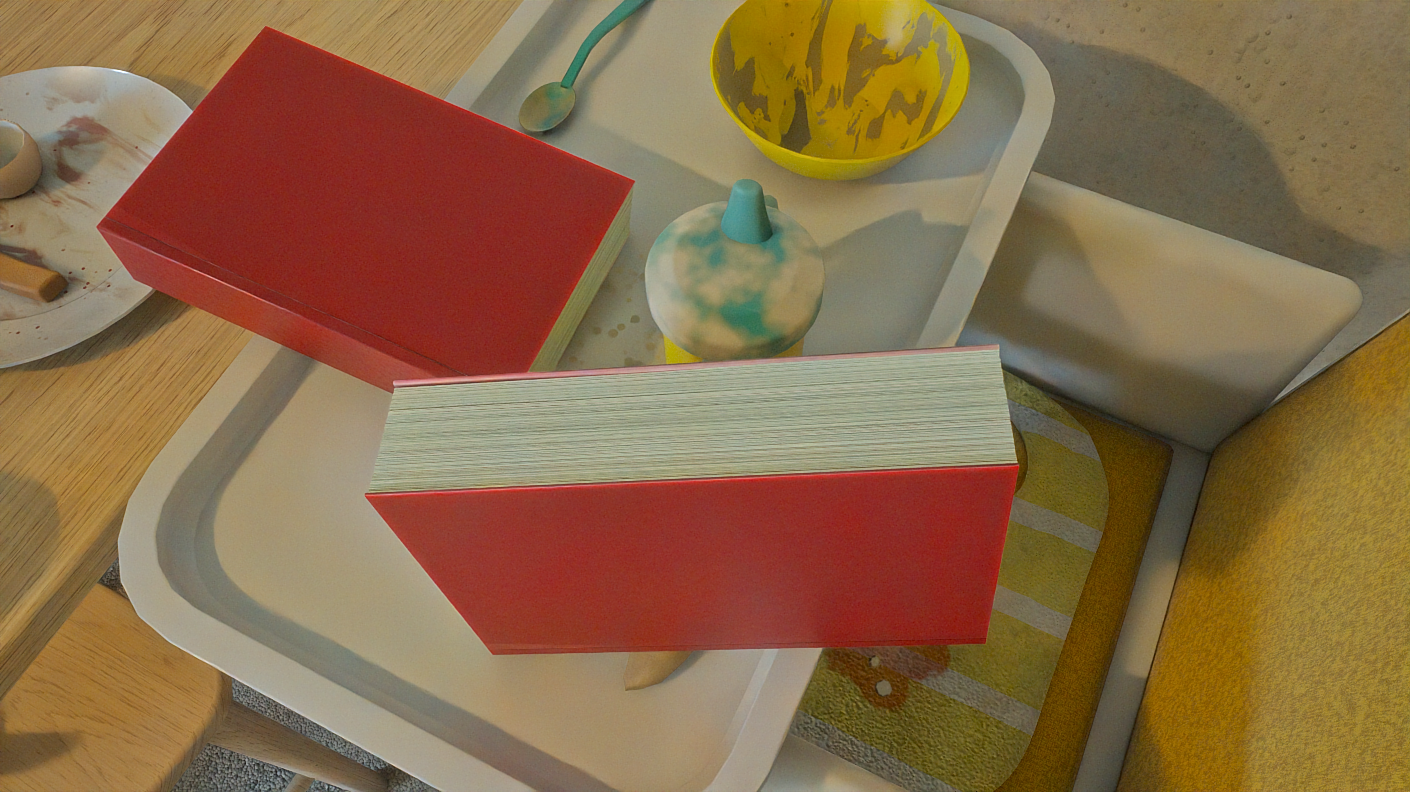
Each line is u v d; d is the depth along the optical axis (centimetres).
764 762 39.6
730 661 43.2
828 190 55.0
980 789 56.8
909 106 55.5
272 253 45.7
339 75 50.1
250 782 112.8
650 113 57.8
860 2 55.7
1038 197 56.5
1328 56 72.2
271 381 49.3
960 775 57.1
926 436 30.9
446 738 41.8
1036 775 57.8
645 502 32.2
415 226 47.1
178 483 45.9
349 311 45.0
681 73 59.2
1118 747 59.8
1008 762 57.4
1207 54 76.3
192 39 62.7
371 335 44.7
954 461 30.3
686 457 31.7
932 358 32.5
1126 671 61.8
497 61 57.4
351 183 47.7
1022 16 81.0
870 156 55.1
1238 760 45.6
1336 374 53.7
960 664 60.1
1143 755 54.5
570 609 38.9
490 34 62.6
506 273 46.7
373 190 47.7
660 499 32.0
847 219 54.1
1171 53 77.6
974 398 31.5
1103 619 61.9
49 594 46.5
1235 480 59.1
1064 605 61.6
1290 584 48.6
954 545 33.8
